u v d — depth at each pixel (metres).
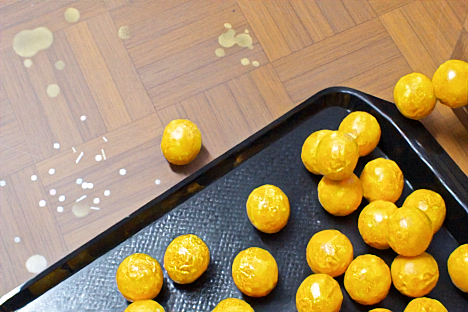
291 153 0.787
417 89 0.746
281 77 0.828
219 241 0.747
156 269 0.702
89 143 0.793
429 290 0.705
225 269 0.736
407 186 0.774
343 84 0.826
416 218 0.689
